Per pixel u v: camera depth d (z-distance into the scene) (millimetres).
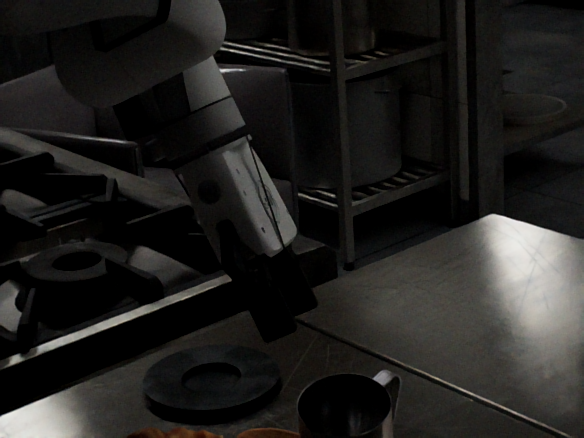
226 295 1531
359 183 3779
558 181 4298
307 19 3626
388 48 3718
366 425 1109
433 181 3844
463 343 1373
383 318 1450
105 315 1463
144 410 1278
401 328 1421
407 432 1200
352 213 3638
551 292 1486
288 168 3186
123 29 954
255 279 1015
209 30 947
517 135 4178
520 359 1327
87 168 2014
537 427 1198
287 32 4018
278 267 1113
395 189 3745
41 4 841
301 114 3736
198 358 1359
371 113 3726
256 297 1030
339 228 3650
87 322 1447
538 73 5743
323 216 4134
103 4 867
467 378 1295
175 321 1487
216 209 1026
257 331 1440
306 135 3751
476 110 3792
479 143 3829
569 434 1174
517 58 6050
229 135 3142
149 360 1388
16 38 4951
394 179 3848
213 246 1032
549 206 4072
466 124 3844
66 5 855
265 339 1041
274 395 1290
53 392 1392
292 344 1401
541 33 6542
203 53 960
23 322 1393
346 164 3573
